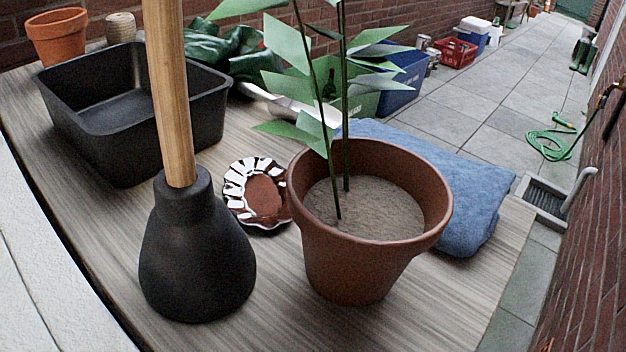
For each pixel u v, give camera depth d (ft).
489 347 3.567
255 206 1.352
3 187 1.125
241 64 1.888
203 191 0.859
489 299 1.125
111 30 2.511
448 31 11.930
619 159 3.704
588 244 3.430
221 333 0.960
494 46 13.159
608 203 3.391
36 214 1.052
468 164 1.429
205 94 1.422
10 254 0.925
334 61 7.041
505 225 1.420
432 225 0.919
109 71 1.846
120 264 1.093
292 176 0.941
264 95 1.902
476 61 11.281
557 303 3.435
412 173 1.077
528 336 3.675
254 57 1.945
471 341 0.999
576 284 3.135
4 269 0.852
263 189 1.432
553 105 9.246
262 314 1.023
